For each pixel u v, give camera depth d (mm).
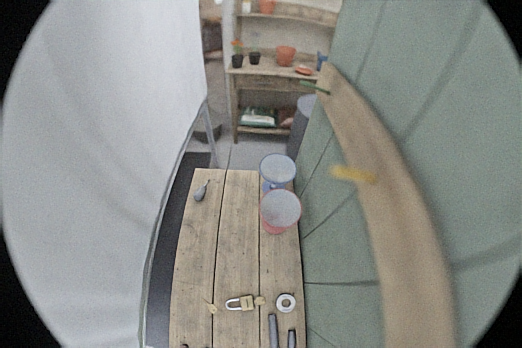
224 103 2384
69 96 149
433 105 92
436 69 81
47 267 87
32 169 91
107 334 150
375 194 150
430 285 65
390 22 116
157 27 355
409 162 125
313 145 404
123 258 308
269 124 1733
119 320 208
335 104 243
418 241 88
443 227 80
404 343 60
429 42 78
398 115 136
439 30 63
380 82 158
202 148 1792
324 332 222
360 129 179
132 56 295
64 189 159
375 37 148
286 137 2012
